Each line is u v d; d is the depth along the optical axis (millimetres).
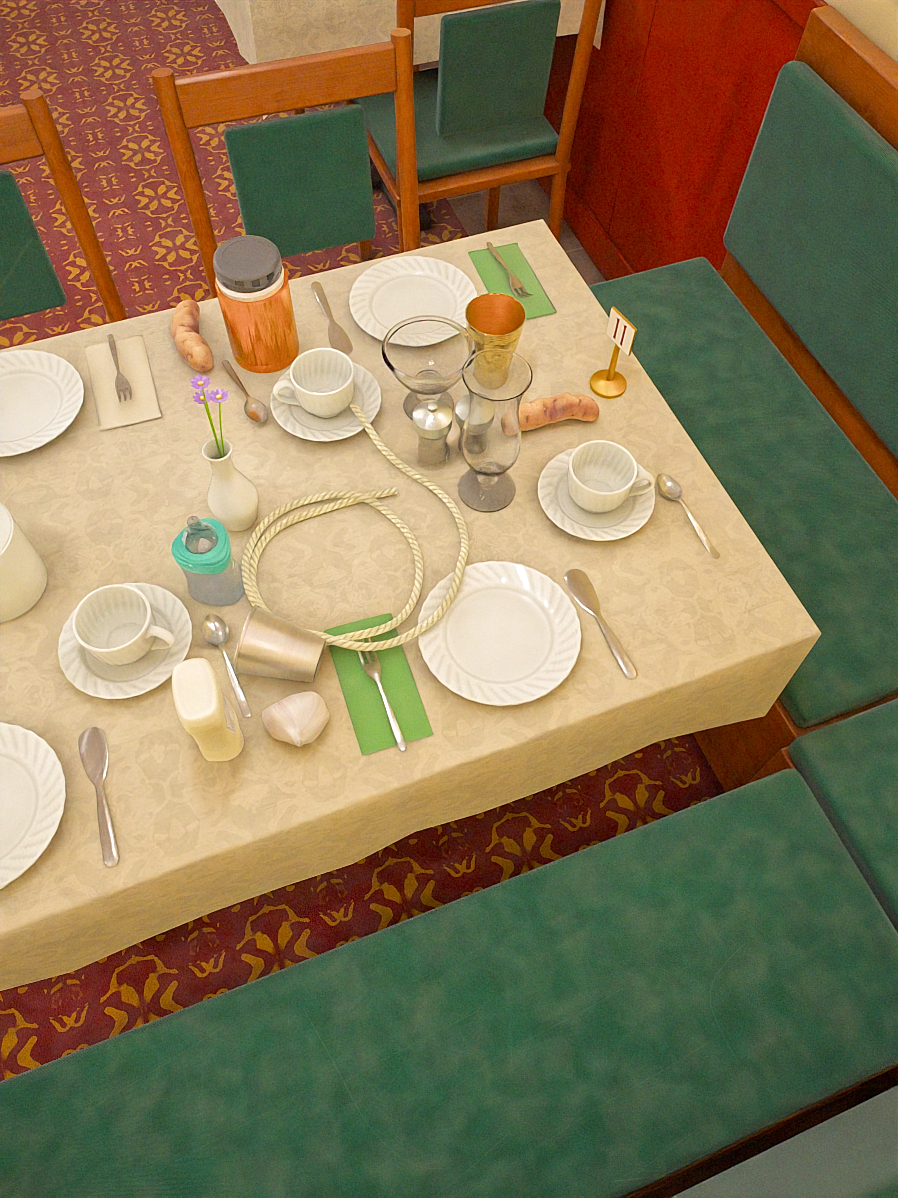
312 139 1466
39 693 981
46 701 977
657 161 2048
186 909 1011
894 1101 935
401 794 959
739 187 1802
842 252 1452
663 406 1211
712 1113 1031
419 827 1097
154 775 937
